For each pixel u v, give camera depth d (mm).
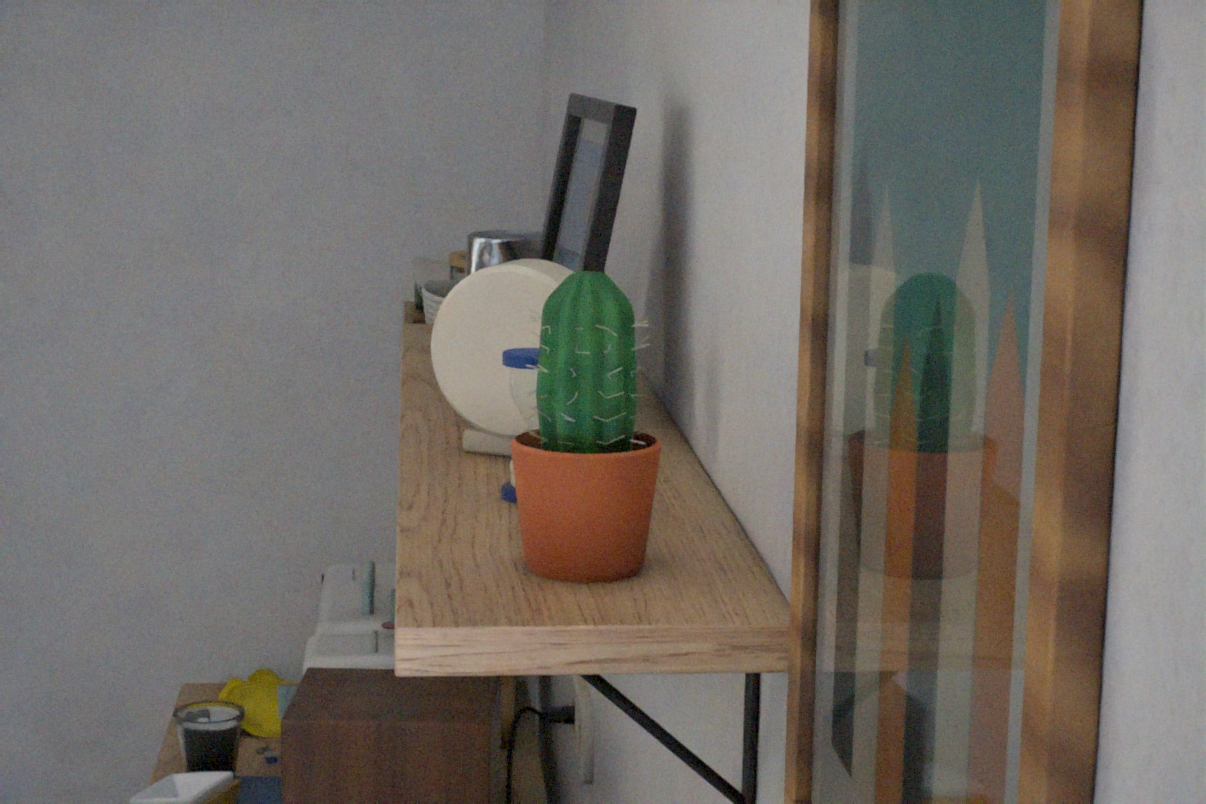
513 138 3129
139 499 3178
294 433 3180
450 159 3126
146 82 3069
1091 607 600
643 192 1788
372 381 3176
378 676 2102
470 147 3126
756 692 1195
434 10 3086
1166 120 554
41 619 3199
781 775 1126
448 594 1098
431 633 1040
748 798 1206
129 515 3181
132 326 3131
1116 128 576
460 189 3135
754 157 1215
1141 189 573
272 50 3076
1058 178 592
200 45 3066
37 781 3243
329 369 3167
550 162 2959
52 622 3201
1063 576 598
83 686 3223
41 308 3115
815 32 945
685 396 1517
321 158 3110
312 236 3129
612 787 2058
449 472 1382
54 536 3177
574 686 2359
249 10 3063
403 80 3100
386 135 3112
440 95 3108
